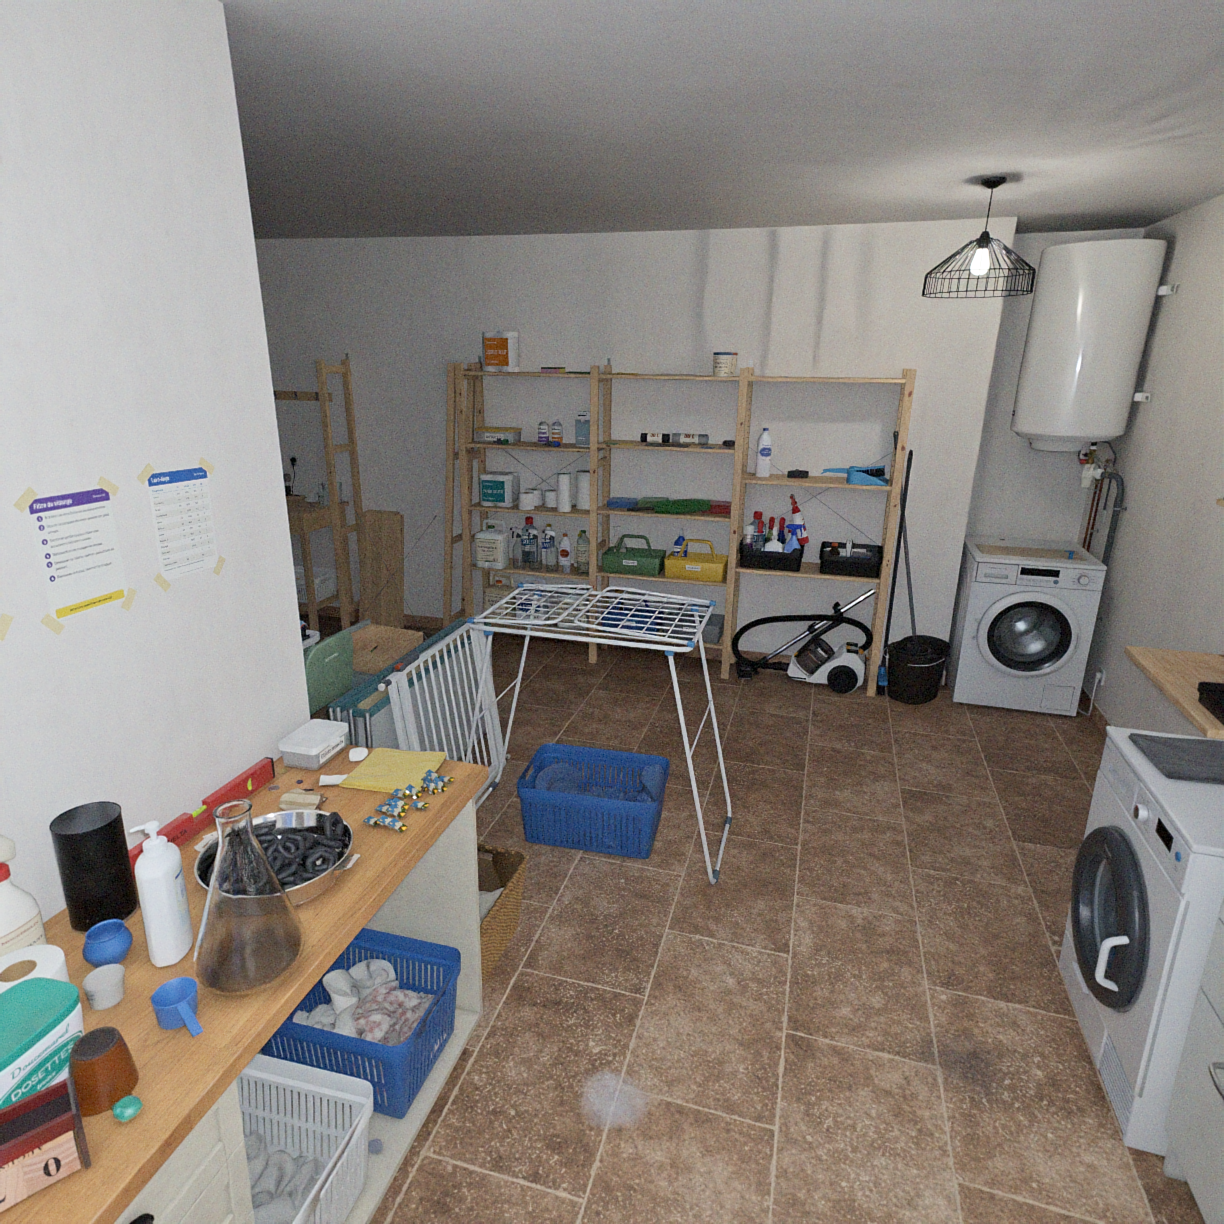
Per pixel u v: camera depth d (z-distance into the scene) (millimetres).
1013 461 4870
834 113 2299
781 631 4910
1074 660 4221
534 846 3122
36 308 1334
